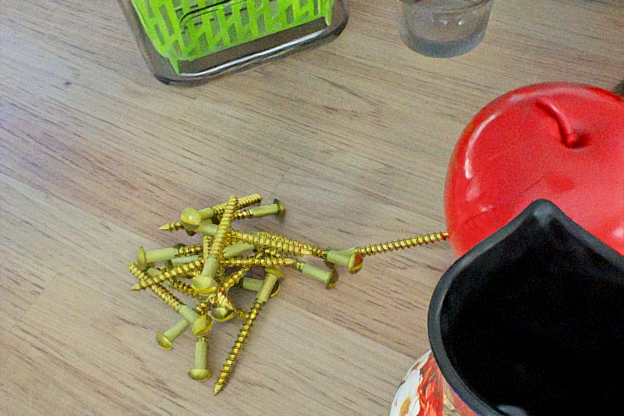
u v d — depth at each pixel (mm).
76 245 430
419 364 303
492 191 299
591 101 309
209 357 381
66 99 502
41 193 455
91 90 505
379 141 455
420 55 495
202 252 389
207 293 341
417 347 373
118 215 440
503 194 296
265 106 481
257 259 382
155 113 486
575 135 302
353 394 362
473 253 229
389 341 377
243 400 365
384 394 361
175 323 372
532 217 237
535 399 336
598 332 243
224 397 367
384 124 463
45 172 465
